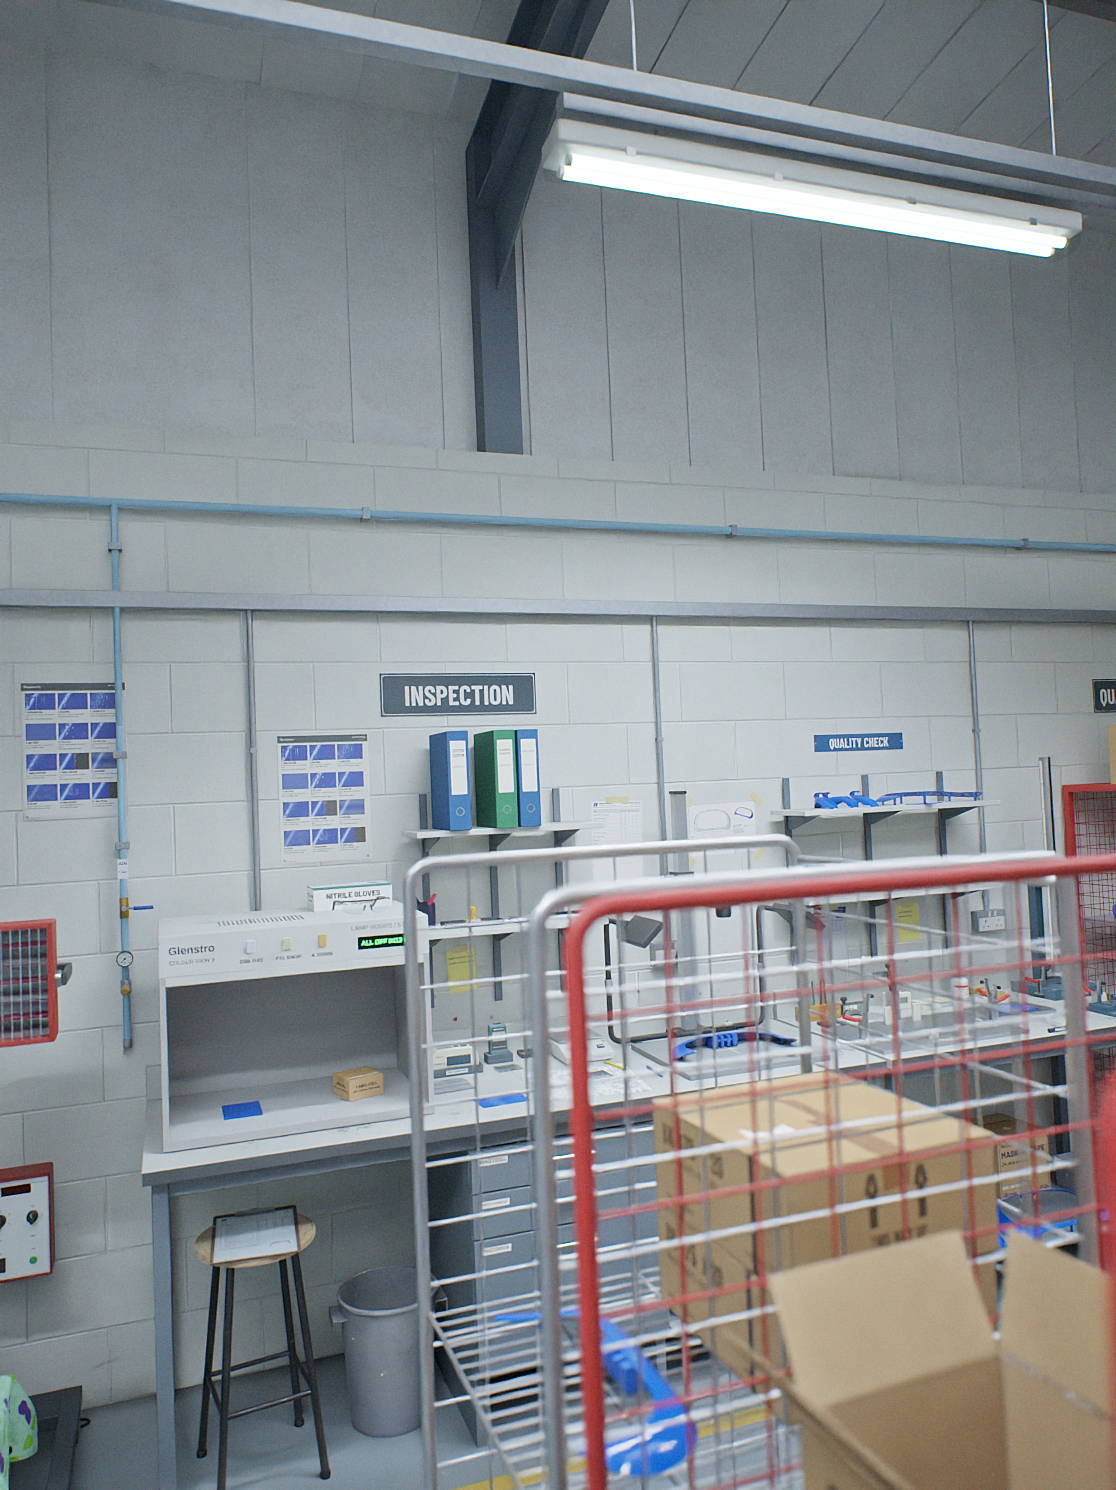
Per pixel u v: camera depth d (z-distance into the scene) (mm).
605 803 3890
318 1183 3484
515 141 3549
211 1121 2945
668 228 4240
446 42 2321
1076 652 4672
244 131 3701
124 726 3357
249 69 3660
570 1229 3032
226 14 2173
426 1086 3042
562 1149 3036
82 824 3305
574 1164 1090
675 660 4017
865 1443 1082
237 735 3473
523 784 3485
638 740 3949
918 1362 1118
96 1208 3262
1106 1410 1028
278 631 3534
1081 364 4927
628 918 3898
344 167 3801
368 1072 3158
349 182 3804
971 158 2800
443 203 3918
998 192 2972
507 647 3797
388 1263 3546
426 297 3890
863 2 3613
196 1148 2815
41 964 2544
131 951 3333
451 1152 3141
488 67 2367
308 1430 3067
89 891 3301
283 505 3561
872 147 2732
